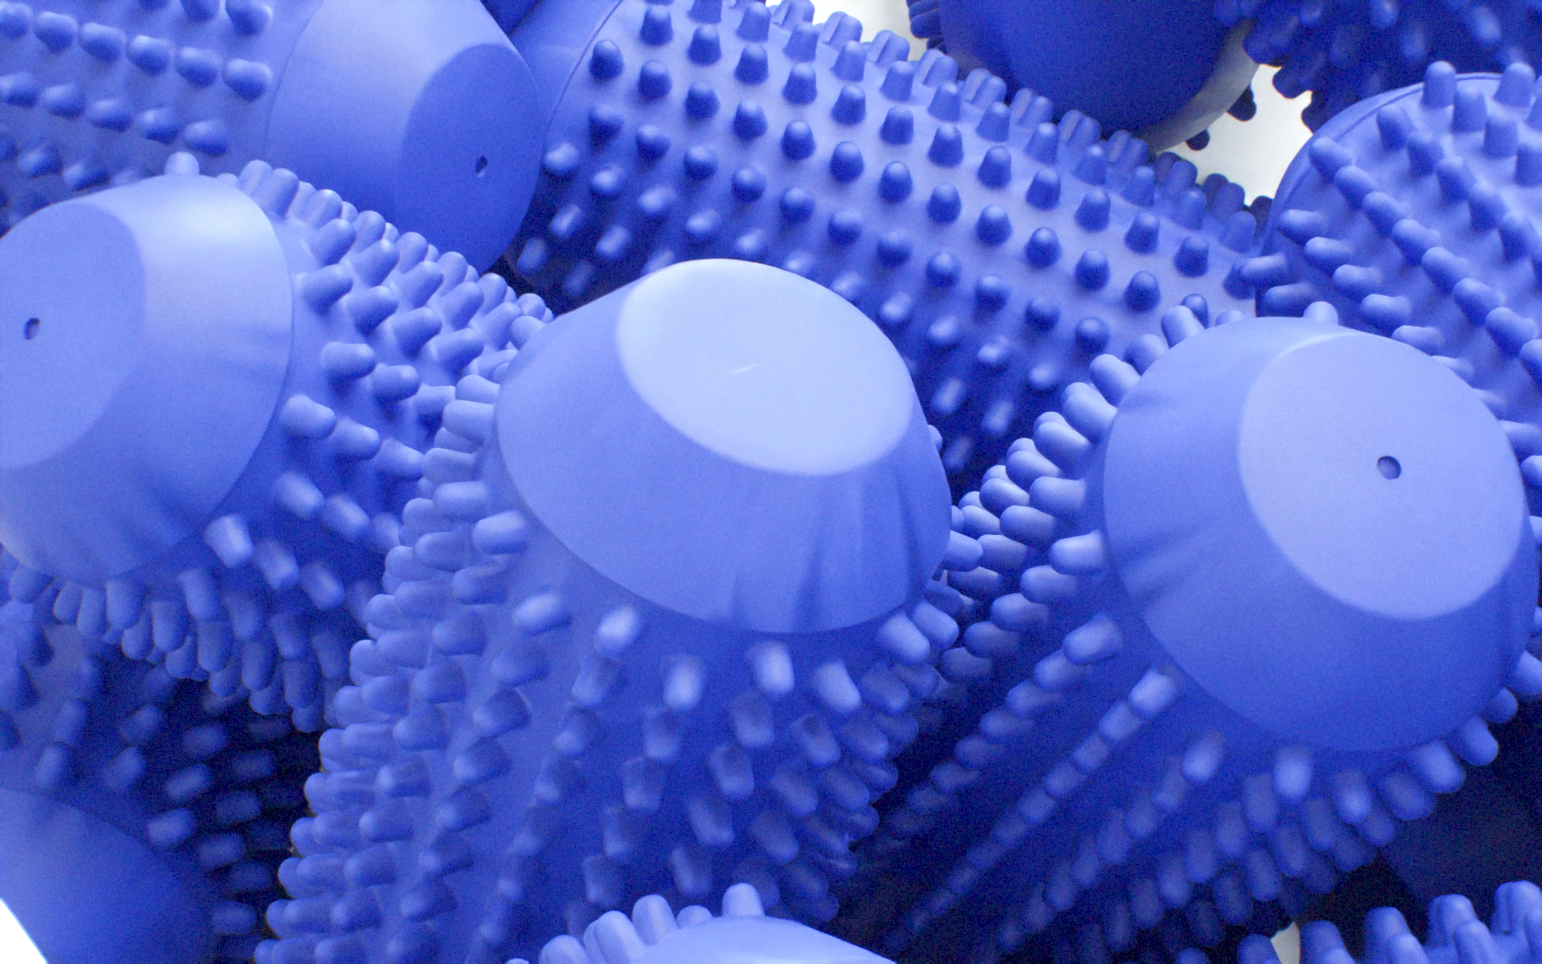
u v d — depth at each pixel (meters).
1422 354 0.437
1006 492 0.461
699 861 0.444
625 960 0.398
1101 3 0.607
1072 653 0.433
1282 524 0.421
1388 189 0.508
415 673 0.454
